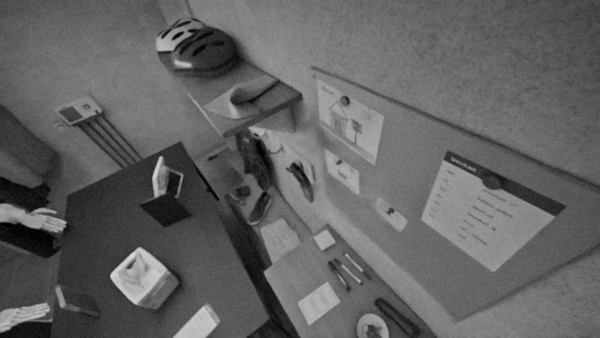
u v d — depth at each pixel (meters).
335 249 1.064
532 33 0.236
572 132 0.250
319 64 0.555
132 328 1.008
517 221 0.337
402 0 0.323
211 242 1.238
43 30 1.666
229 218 2.315
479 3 0.258
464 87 0.315
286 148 1.041
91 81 1.962
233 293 1.043
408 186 0.496
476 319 0.566
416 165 0.445
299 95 0.690
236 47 0.956
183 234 1.299
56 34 1.711
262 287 1.820
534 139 0.281
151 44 2.061
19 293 2.102
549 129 0.264
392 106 0.418
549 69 0.239
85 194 1.657
